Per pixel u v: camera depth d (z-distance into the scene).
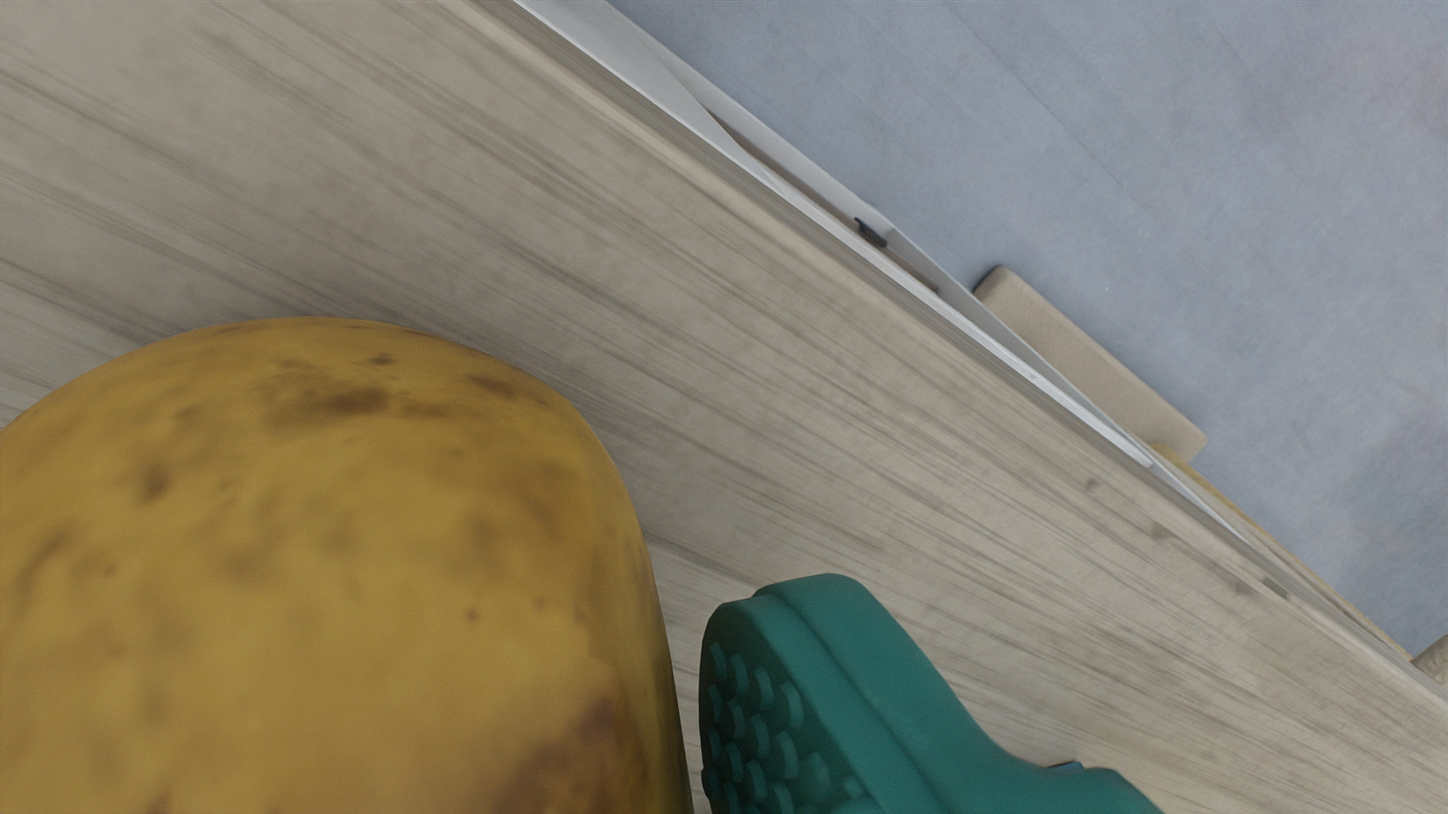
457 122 0.084
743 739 0.067
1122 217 1.142
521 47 0.082
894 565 0.133
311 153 0.082
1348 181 1.207
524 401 0.061
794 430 0.114
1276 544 1.083
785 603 0.064
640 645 0.055
